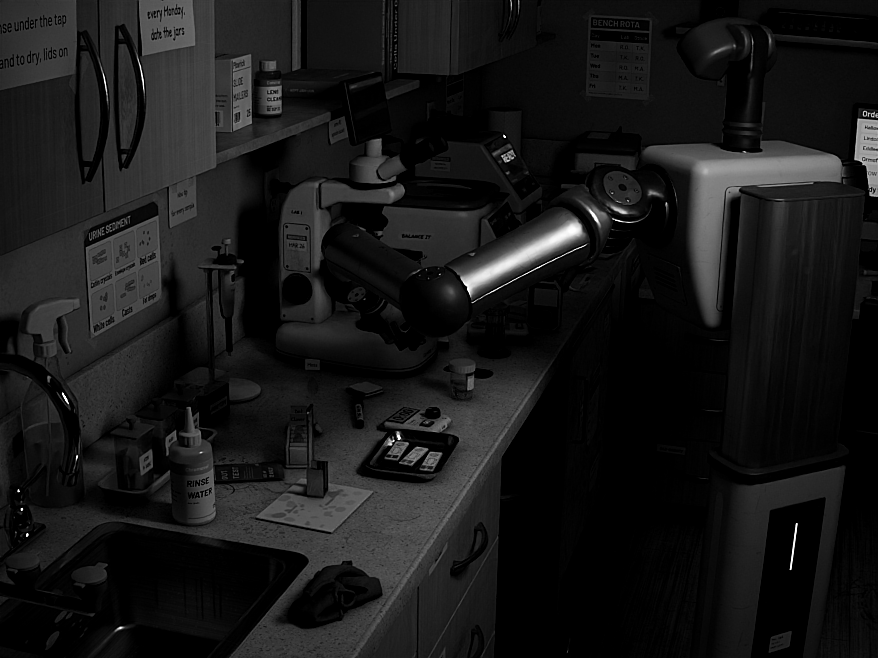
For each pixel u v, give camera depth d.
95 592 1.324
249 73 2.158
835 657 3.195
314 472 1.900
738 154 2.022
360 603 1.624
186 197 2.370
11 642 1.552
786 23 3.789
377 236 2.449
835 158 2.056
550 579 3.109
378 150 2.403
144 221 2.224
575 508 3.252
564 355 2.667
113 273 2.139
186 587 1.783
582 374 3.135
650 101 4.237
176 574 1.782
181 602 1.791
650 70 4.210
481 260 1.850
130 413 2.207
